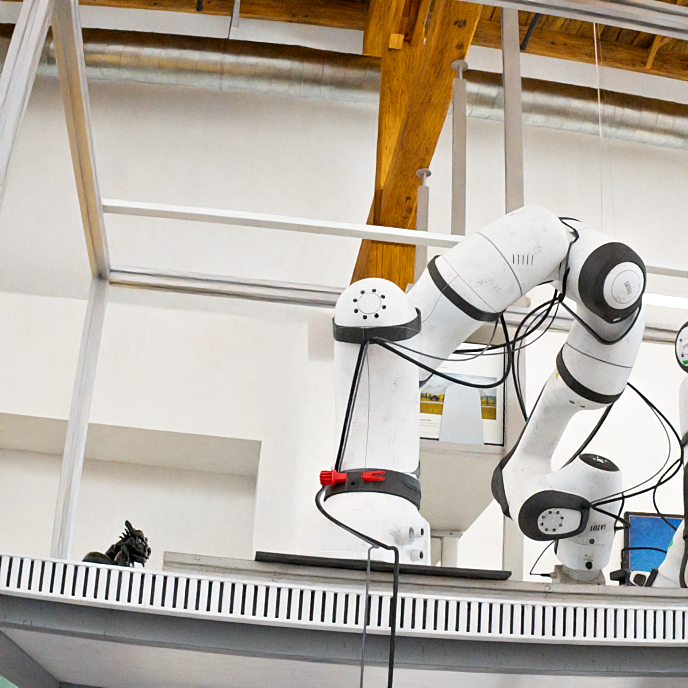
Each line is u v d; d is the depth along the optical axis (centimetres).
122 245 740.2
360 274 620.7
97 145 768.7
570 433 723.1
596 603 130.9
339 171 781.0
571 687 177.4
